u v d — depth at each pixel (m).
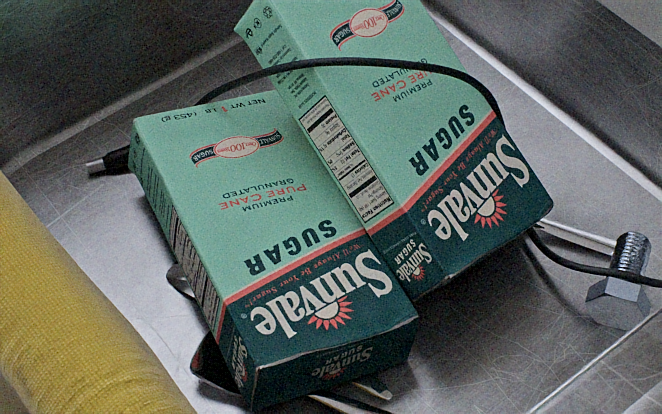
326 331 0.574
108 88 0.717
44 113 0.696
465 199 0.604
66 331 0.420
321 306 0.583
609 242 0.656
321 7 0.604
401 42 0.620
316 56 0.593
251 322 0.570
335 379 0.592
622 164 0.694
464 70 0.638
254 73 0.610
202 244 0.596
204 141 0.641
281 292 0.584
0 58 0.650
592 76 0.684
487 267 0.652
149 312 0.636
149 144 0.636
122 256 0.658
